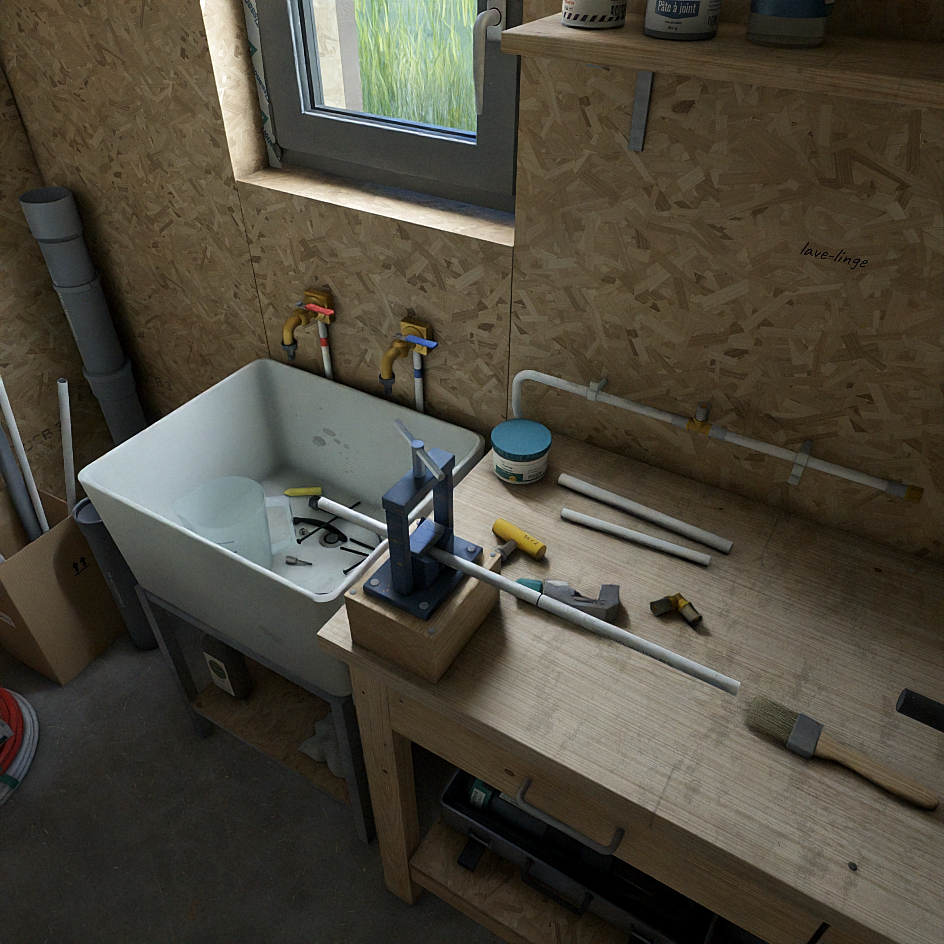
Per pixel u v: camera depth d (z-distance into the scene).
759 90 0.930
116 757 1.868
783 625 1.061
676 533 1.203
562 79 1.047
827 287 1.018
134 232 1.743
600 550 1.173
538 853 1.449
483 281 1.308
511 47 0.858
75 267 1.786
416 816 1.419
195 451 1.597
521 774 0.996
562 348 1.300
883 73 0.701
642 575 1.133
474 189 1.331
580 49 0.821
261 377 1.703
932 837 0.834
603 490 1.254
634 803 0.863
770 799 0.866
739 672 1.000
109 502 1.348
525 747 0.921
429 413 1.566
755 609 1.083
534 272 1.244
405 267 1.381
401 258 1.374
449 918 1.591
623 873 1.397
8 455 1.900
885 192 0.921
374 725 1.189
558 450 1.368
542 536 1.197
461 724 0.973
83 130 1.636
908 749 0.915
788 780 0.884
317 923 1.582
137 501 1.503
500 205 1.322
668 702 0.964
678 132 1.007
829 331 1.049
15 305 1.860
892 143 0.890
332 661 1.268
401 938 1.561
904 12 0.818
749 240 1.037
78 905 1.607
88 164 1.692
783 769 0.895
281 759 1.692
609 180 1.092
